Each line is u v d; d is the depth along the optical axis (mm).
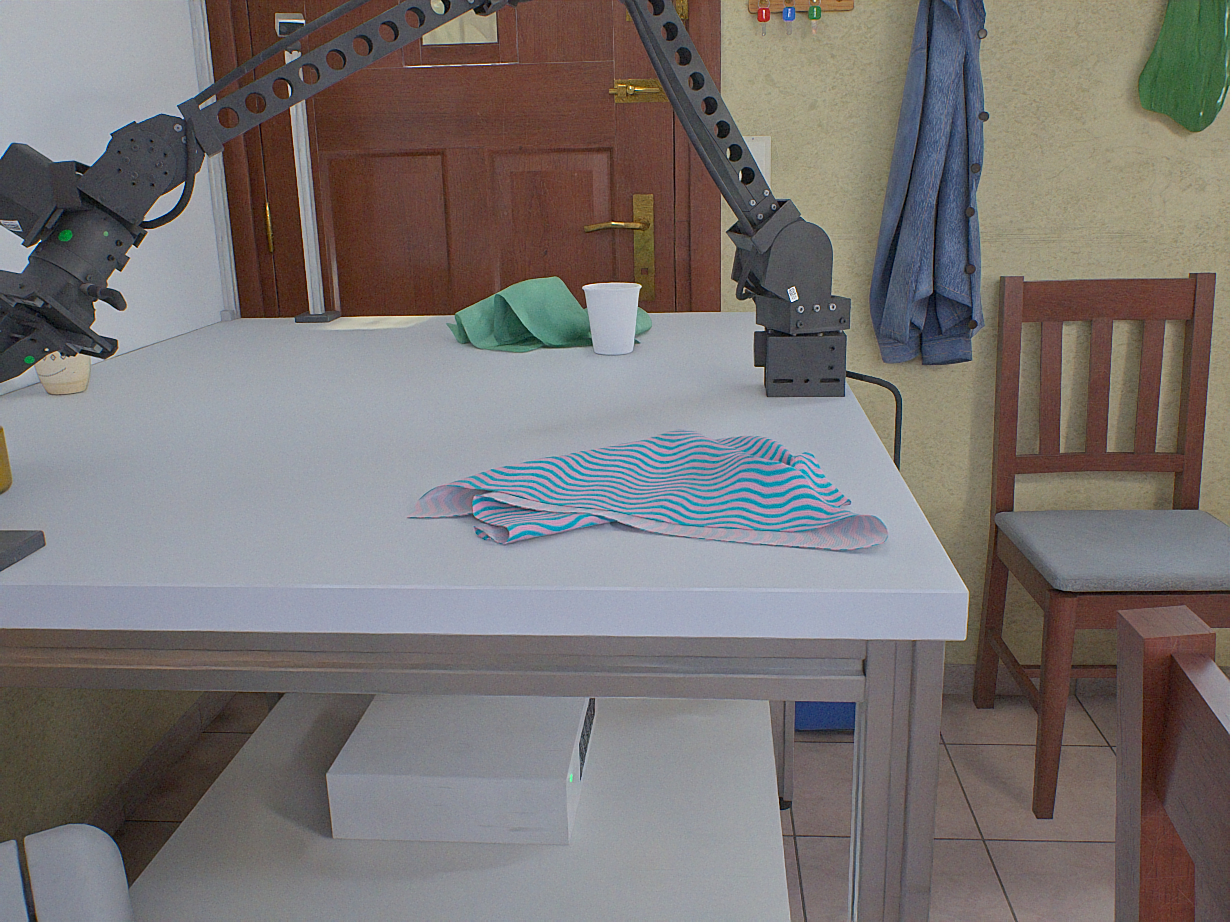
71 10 1459
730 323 1737
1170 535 2047
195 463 990
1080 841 1930
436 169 2267
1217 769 501
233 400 1254
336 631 703
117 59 1572
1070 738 2268
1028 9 2094
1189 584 1862
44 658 748
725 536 763
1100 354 2201
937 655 686
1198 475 2214
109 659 744
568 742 1631
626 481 868
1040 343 2258
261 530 804
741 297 1190
